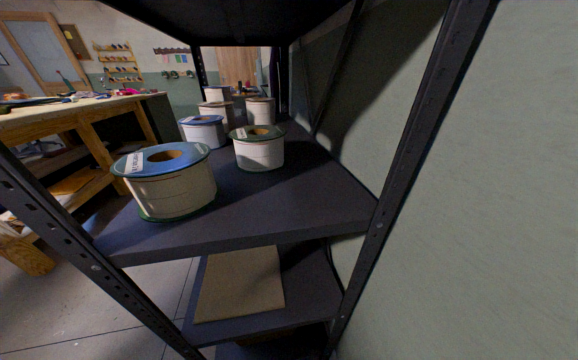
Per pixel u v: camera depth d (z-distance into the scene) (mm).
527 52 140
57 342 822
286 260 612
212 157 491
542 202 141
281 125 787
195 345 423
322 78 539
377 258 363
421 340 275
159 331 350
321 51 525
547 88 133
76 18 3141
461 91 187
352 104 393
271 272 568
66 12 3084
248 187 356
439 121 212
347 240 490
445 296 229
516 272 160
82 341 823
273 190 345
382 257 347
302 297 509
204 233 254
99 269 230
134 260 236
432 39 210
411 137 202
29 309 942
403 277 298
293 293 519
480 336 194
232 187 357
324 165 435
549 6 128
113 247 236
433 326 251
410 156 217
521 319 160
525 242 153
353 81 380
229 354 665
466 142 187
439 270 233
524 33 141
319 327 731
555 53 128
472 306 199
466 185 192
